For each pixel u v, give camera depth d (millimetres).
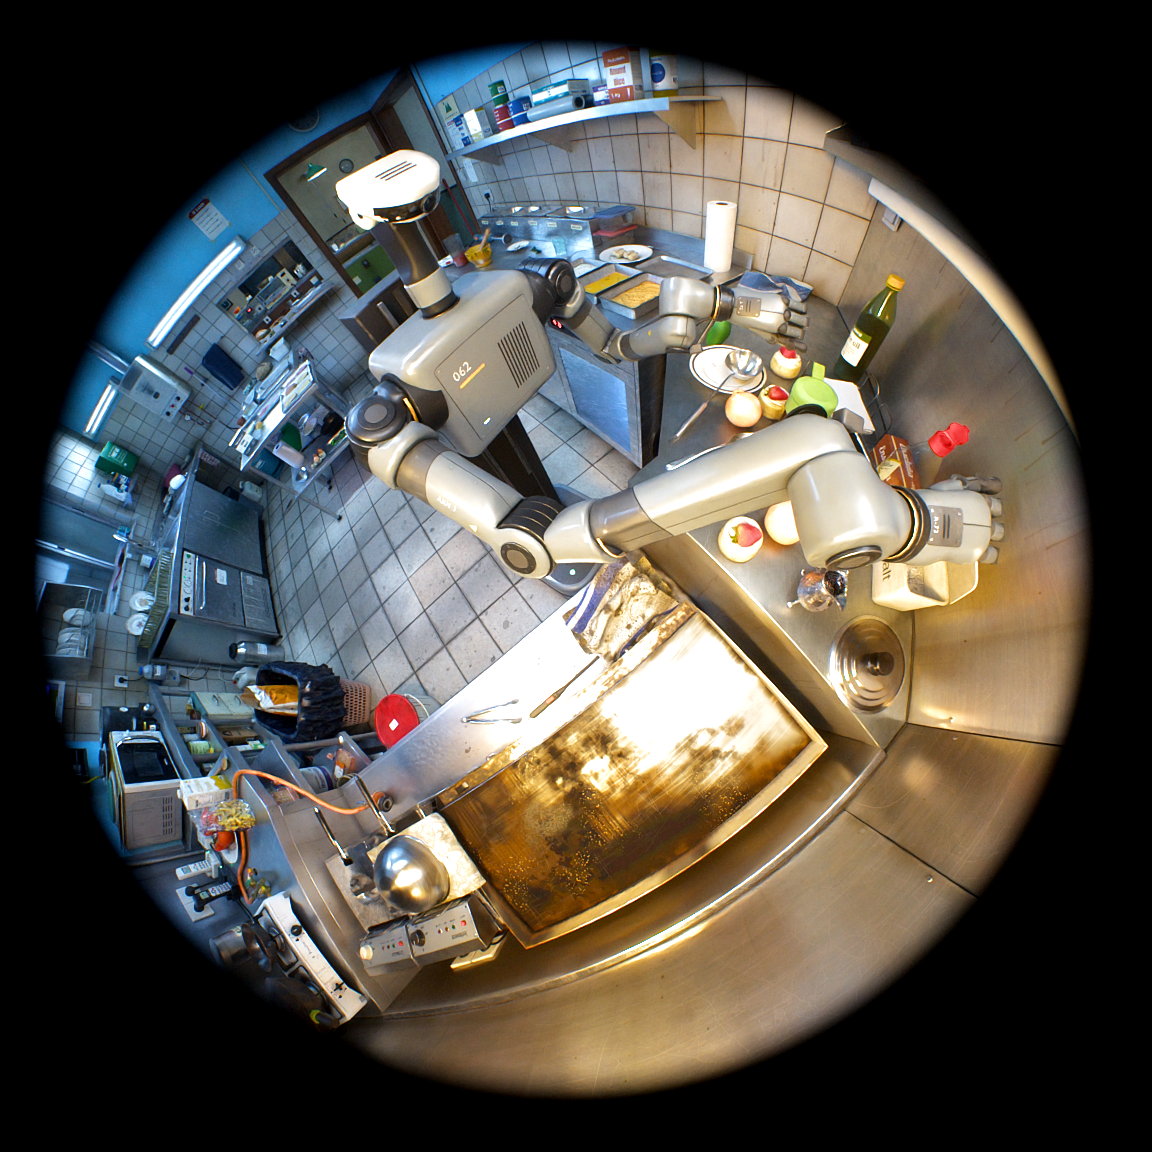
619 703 633
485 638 1546
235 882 511
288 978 294
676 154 558
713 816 511
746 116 328
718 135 425
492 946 518
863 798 316
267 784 805
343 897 558
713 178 567
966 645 266
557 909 504
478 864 574
